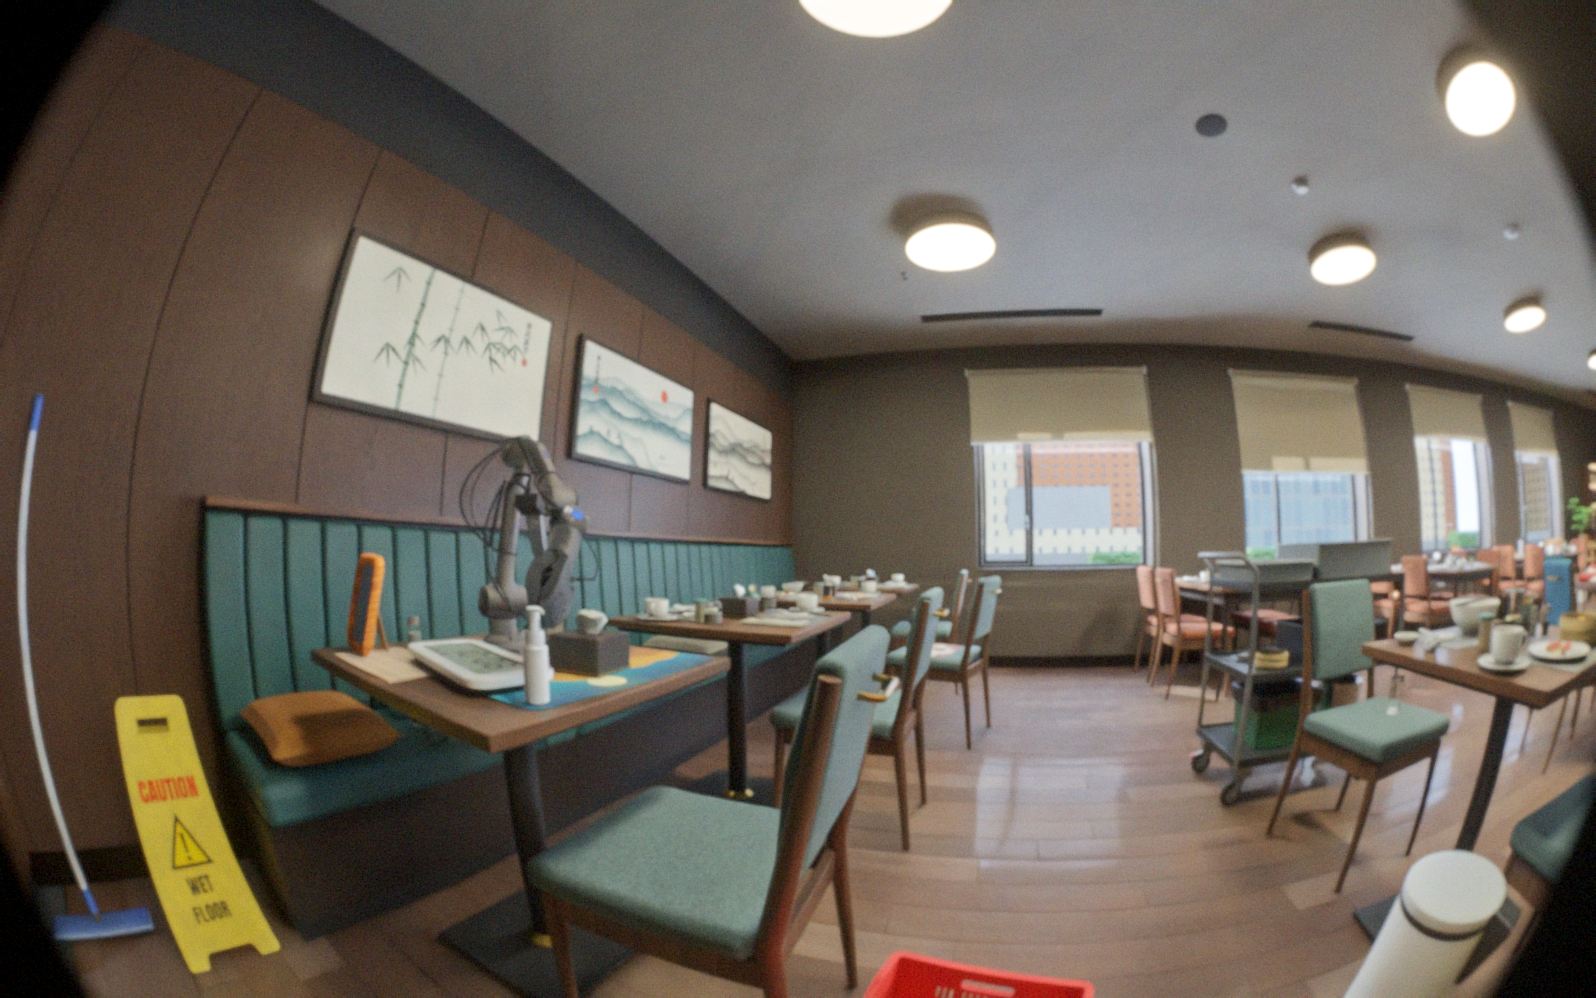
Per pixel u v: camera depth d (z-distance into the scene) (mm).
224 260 835
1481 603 507
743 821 959
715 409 3757
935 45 1489
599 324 2621
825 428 5171
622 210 2684
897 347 4869
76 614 425
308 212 1083
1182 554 3924
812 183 2500
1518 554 1697
